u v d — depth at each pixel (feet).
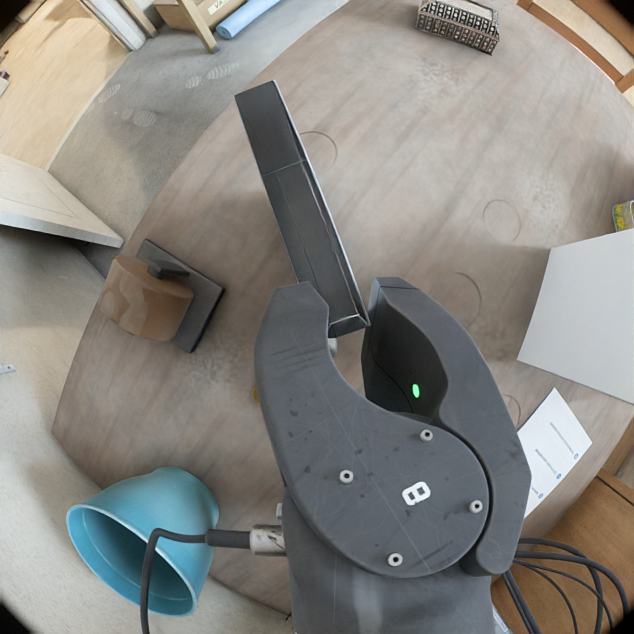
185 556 0.779
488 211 1.105
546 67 1.012
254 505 1.243
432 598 0.177
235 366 1.214
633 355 0.511
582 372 0.705
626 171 1.006
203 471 1.254
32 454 1.173
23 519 0.802
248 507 1.247
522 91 1.046
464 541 0.185
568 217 1.070
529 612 0.398
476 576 0.182
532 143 1.064
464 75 1.070
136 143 3.765
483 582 0.188
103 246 3.876
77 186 3.886
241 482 1.241
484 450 0.242
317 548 0.217
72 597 0.661
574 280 0.873
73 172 3.886
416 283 1.145
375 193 1.139
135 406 1.265
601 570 0.401
